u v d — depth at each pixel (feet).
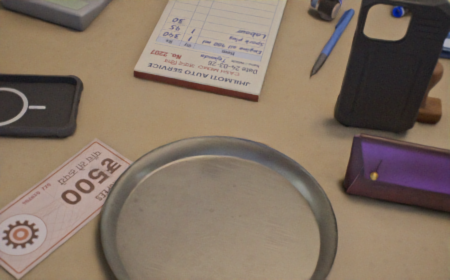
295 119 2.210
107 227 1.808
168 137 2.119
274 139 2.139
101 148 2.061
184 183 1.980
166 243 1.826
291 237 1.864
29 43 2.411
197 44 2.403
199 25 2.484
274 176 2.019
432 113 2.195
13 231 1.829
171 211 1.904
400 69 2.001
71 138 2.092
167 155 2.022
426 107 2.209
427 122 2.232
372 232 1.900
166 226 1.867
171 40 2.411
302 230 1.883
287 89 2.313
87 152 2.048
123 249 1.805
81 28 2.461
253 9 2.576
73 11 2.436
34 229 1.839
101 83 2.281
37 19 2.514
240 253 1.817
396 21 2.635
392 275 1.802
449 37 2.507
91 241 1.825
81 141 2.086
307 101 2.275
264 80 2.340
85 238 1.831
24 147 2.054
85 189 1.949
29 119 2.130
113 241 1.804
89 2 2.528
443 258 1.851
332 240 1.813
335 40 2.483
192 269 1.773
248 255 1.814
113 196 1.879
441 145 2.162
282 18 2.607
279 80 2.344
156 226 1.865
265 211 1.923
